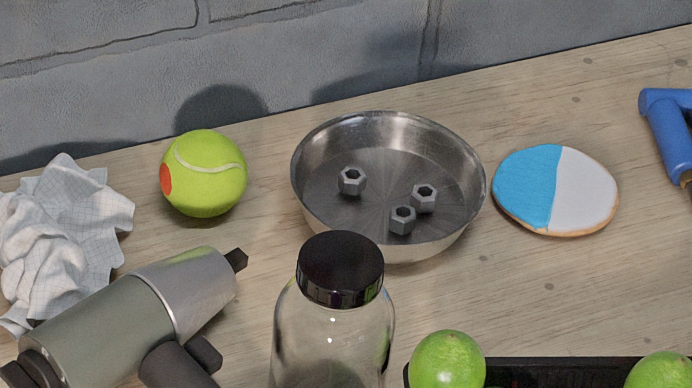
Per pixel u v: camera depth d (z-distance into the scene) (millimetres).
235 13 1356
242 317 1302
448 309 1321
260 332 1294
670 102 1449
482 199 1341
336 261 1137
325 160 1397
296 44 1405
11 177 1381
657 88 1464
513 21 1481
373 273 1132
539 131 1456
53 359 1187
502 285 1340
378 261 1139
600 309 1331
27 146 1375
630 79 1507
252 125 1437
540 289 1340
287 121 1443
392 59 1460
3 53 1297
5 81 1317
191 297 1240
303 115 1449
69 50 1319
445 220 1364
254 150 1418
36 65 1318
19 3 1268
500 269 1351
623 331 1318
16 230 1277
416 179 1391
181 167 1319
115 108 1381
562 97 1485
